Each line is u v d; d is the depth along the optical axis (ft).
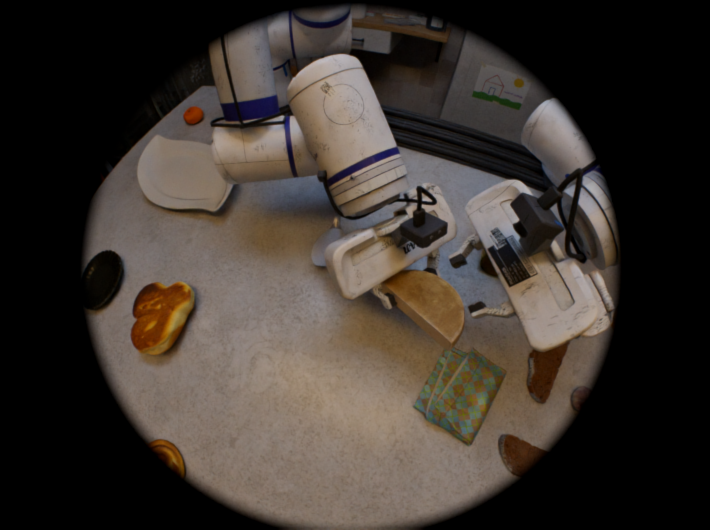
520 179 2.110
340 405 1.318
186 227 1.817
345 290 0.954
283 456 1.190
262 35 0.832
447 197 2.016
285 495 1.098
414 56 4.346
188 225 1.826
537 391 1.306
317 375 1.385
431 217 0.810
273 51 1.896
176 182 1.988
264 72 0.934
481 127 4.158
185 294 1.411
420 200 0.718
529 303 0.719
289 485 1.124
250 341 1.457
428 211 1.045
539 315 0.688
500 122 3.930
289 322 1.517
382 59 4.610
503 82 3.314
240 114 0.978
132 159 2.207
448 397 1.320
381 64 4.715
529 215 0.576
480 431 1.259
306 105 0.781
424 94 4.993
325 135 0.805
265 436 1.230
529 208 0.576
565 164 0.928
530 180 2.058
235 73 0.875
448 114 4.180
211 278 1.633
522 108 3.543
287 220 1.864
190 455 1.150
